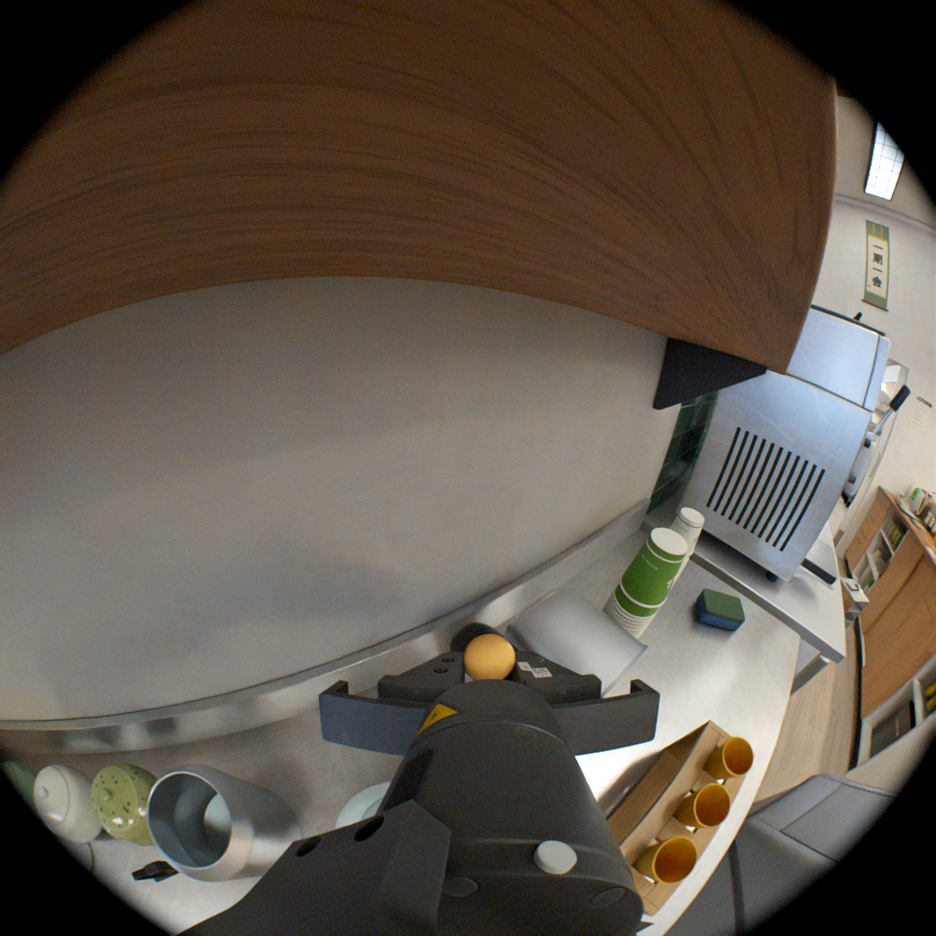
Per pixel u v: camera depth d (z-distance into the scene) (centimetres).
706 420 79.3
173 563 15.6
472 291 20.4
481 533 33.3
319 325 16.0
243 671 22.6
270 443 17.3
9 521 5.8
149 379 11.2
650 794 18.5
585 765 24.1
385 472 23.2
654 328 30.6
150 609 15.1
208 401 13.9
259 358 14.8
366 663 30.0
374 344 18.5
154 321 10.2
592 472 42.4
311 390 17.5
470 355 22.9
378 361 19.2
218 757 19.4
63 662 9.4
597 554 55.6
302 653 26.1
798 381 36.3
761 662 31.1
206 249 5.4
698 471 60.9
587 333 29.3
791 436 40.0
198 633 18.4
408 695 11.4
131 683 14.8
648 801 17.7
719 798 10.7
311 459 19.4
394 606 30.6
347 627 28.1
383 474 23.2
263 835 10.0
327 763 23.1
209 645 19.4
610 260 7.4
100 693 12.3
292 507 19.9
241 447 16.2
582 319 28.0
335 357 17.4
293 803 17.7
